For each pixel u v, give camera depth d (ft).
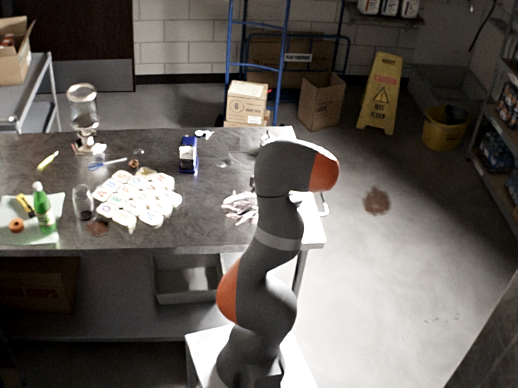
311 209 7.371
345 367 8.864
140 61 14.607
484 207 12.213
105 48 13.759
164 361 8.715
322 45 14.731
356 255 10.830
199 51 14.642
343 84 13.362
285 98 14.832
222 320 8.470
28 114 10.813
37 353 8.527
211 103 14.563
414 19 13.948
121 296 8.646
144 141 8.232
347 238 11.170
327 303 9.885
